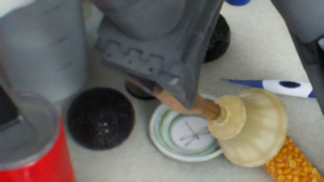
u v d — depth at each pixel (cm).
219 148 82.1
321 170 82.8
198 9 58.1
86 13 97.5
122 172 81.3
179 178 81.2
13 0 40.7
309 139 85.6
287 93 89.1
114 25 59.4
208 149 82.8
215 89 89.9
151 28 56.2
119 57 58.9
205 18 59.9
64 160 69.7
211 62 92.8
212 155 80.6
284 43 95.6
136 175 81.2
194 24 58.2
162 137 83.2
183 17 57.8
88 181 80.4
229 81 90.0
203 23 59.8
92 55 92.6
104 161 82.2
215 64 92.6
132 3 53.0
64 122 85.5
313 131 86.4
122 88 89.3
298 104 89.0
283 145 83.0
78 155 82.6
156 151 83.4
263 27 97.4
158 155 83.1
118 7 52.6
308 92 88.9
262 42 95.6
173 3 56.2
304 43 49.0
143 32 56.5
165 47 57.3
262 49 94.7
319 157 83.9
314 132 86.3
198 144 83.3
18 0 41.0
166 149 80.9
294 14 37.0
